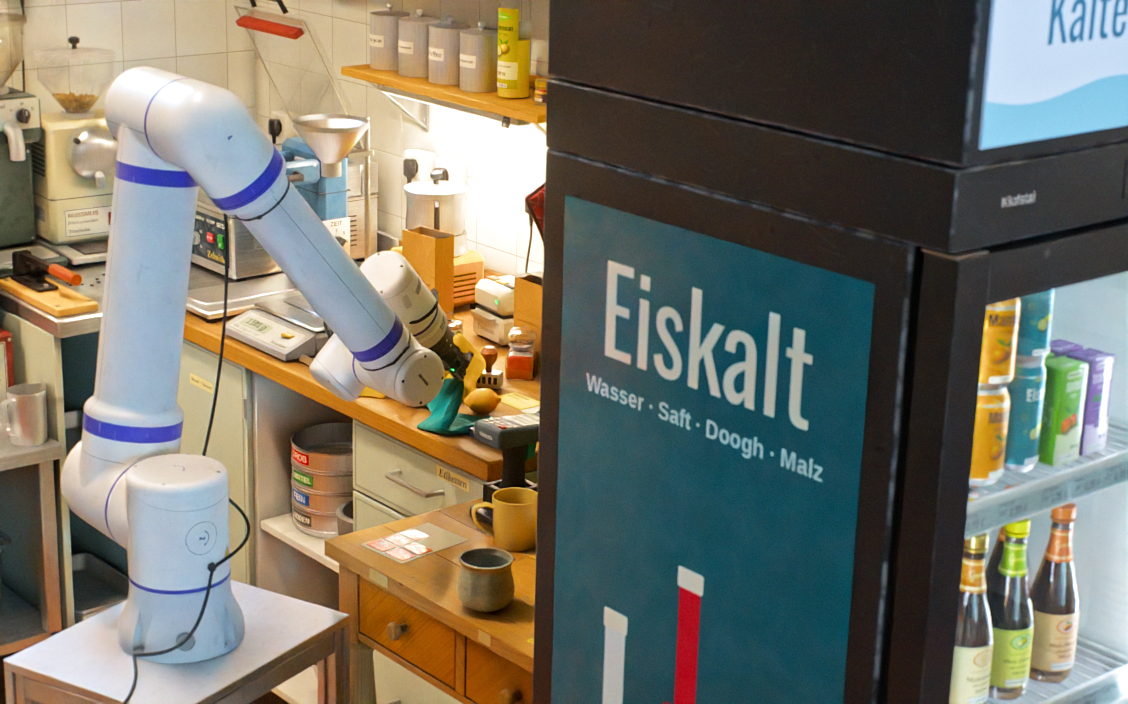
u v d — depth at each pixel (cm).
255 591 336.2
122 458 316.6
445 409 372.9
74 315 438.7
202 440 443.2
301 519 426.1
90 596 480.8
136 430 315.9
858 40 202.4
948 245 197.9
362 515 396.5
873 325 207.5
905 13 197.1
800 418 218.1
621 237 236.1
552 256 246.9
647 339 235.6
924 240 200.2
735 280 222.3
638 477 241.3
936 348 201.4
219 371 317.8
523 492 335.0
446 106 436.5
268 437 430.0
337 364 341.9
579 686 257.8
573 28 236.4
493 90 432.3
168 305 314.7
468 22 453.4
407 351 330.3
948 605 210.4
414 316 348.0
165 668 307.8
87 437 319.0
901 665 212.8
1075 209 209.5
